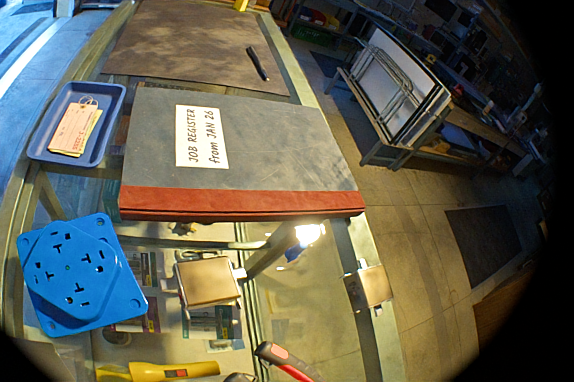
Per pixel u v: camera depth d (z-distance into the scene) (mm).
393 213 1743
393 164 2002
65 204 1103
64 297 156
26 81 1489
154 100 369
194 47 536
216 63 515
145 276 462
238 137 370
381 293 265
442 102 1451
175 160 314
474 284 1508
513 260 1898
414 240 1636
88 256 204
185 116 366
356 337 1085
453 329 1191
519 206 2871
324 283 1263
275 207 314
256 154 360
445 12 3094
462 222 1959
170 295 661
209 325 428
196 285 222
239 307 230
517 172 3275
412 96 1663
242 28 680
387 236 1589
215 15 700
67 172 306
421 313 1250
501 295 1121
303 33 3318
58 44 1879
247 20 737
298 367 192
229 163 336
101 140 320
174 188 290
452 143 2194
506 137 1912
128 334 479
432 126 1687
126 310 186
